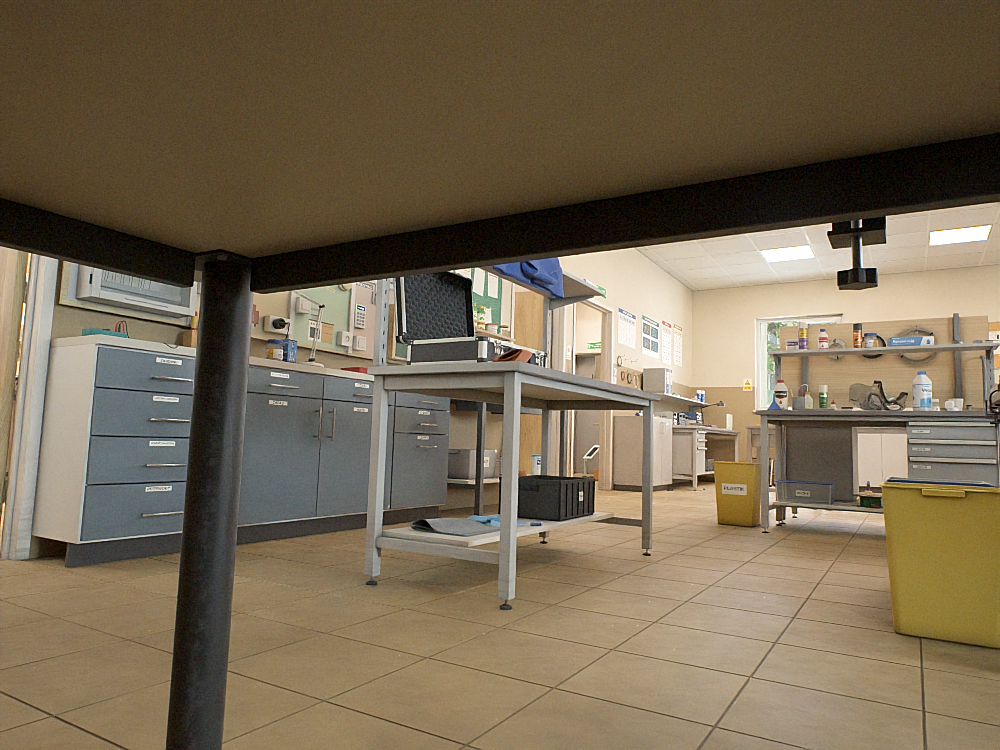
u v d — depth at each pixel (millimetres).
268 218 650
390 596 2201
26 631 1698
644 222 548
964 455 3733
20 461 2648
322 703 1302
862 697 1427
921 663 1681
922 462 3830
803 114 416
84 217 666
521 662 1583
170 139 481
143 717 1212
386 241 690
